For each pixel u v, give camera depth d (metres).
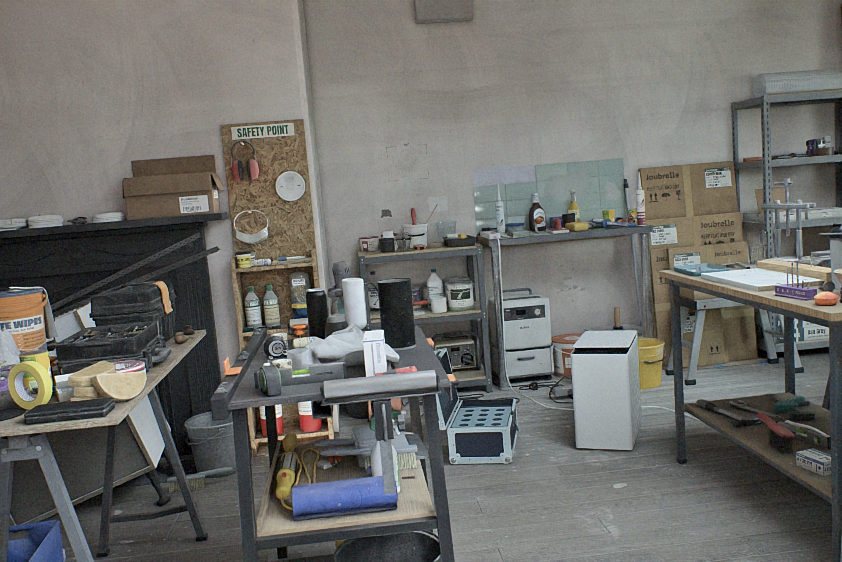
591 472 3.338
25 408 2.015
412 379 1.776
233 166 3.795
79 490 3.235
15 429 1.849
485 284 5.082
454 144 4.957
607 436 3.563
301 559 2.672
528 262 5.093
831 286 2.452
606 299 5.175
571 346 4.856
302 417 3.915
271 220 3.923
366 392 1.769
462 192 4.998
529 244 5.080
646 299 4.763
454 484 3.328
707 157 5.131
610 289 5.169
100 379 1.968
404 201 4.968
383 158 4.923
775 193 5.003
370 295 4.921
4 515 1.916
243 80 3.844
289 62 3.856
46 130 3.780
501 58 4.924
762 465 3.265
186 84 3.819
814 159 4.786
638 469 3.331
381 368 1.963
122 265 3.829
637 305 5.201
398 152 4.928
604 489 3.149
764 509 2.853
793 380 3.358
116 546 2.985
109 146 3.817
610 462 3.436
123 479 3.255
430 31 4.861
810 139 5.026
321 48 4.808
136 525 3.166
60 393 2.068
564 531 2.806
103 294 2.633
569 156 5.039
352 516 2.000
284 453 2.385
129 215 3.694
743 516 2.811
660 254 5.002
